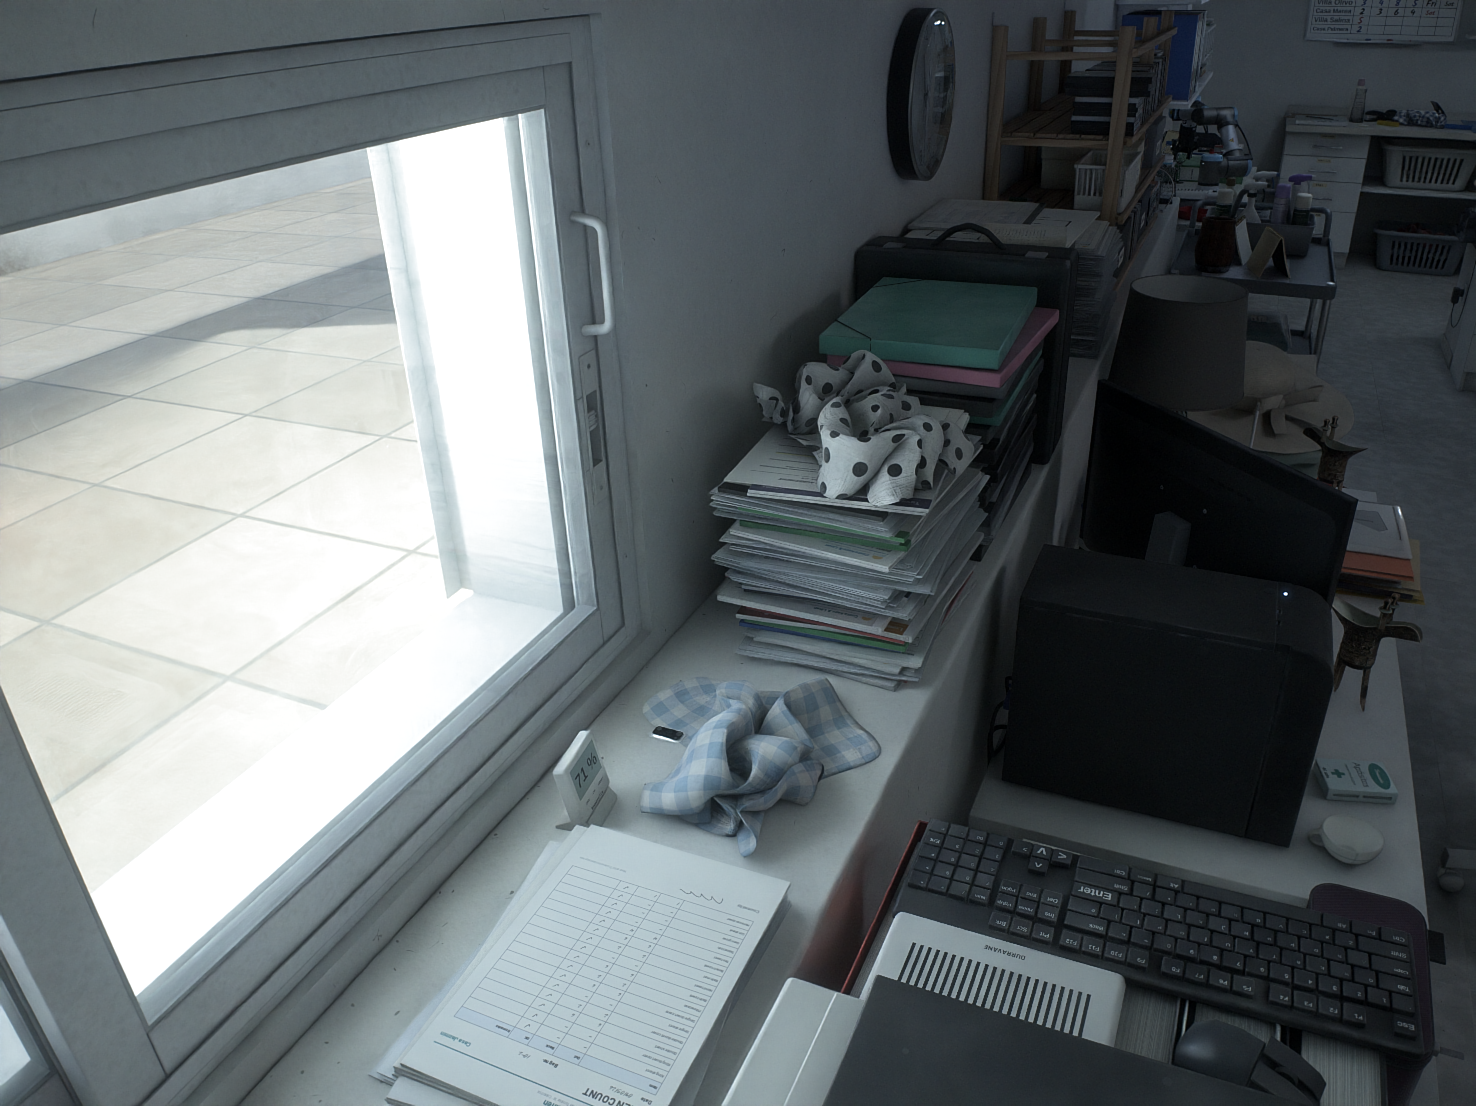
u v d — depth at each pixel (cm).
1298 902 142.0
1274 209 389.8
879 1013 70.8
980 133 255.6
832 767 120.7
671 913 97.7
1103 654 147.2
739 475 131.5
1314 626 140.0
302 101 77.6
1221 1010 90.9
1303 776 142.4
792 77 152.3
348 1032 92.0
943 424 132.0
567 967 92.7
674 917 97.3
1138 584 150.4
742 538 134.3
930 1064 67.4
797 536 132.2
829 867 107.5
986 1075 66.5
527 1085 82.6
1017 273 176.9
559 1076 83.2
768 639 138.7
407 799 103.4
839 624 132.8
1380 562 200.5
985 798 161.5
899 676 133.0
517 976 92.0
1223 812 150.1
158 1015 80.2
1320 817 154.5
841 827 112.5
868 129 184.4
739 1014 92.6
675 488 140.6
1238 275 367.6
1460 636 323.4
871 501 123.4
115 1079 77.0
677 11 120.8
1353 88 702.8
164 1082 80.8
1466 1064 197.3
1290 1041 93.1
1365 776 158.3
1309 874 144.9
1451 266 680.1
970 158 250.7
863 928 118.7
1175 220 393.5
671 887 100.5
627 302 121.9
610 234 118.2
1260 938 93.6
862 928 118.3
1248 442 254.1
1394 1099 114.9
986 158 262.3
